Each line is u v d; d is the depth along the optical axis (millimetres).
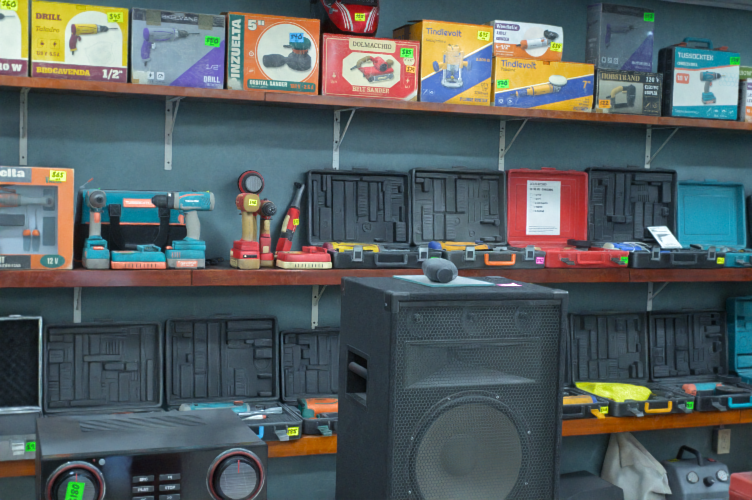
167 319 3743
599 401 4128
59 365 3621
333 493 4089
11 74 3181
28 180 3231
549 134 4329
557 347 2175
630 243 4448
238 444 1942
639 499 4356
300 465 4029
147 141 3716
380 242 4035
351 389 2288
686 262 4119
